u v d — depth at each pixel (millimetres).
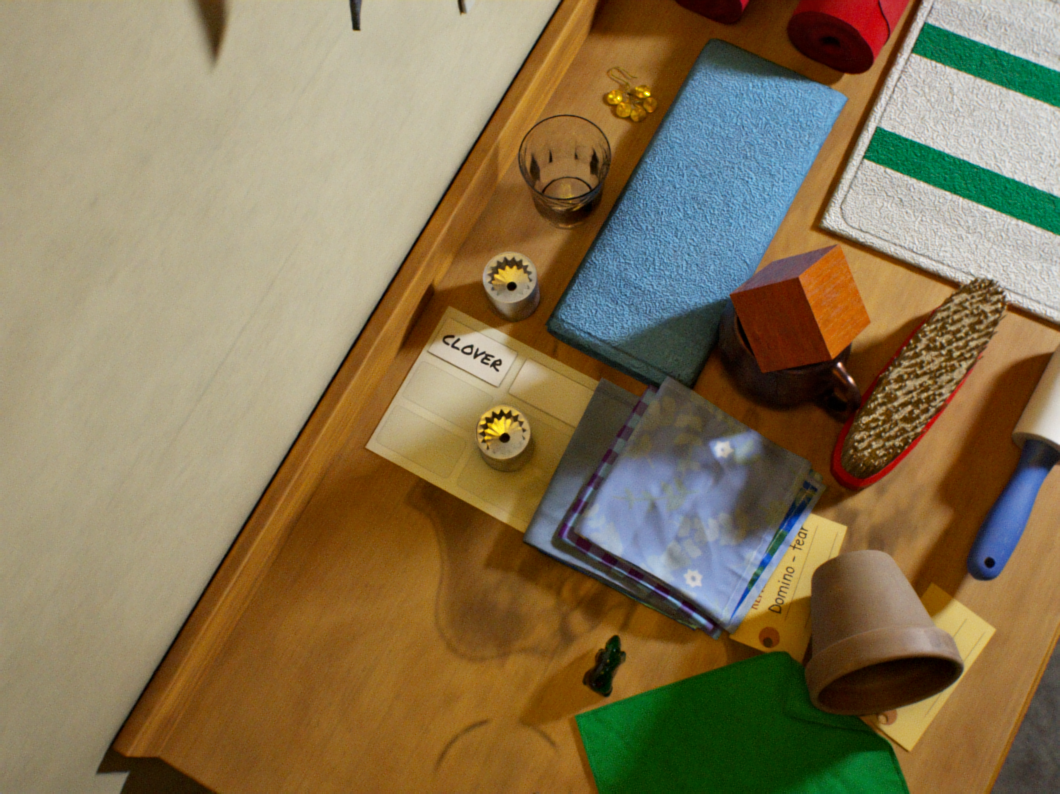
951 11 1173
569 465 1070
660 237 1111
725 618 1029
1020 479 1023
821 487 1063
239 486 973
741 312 986
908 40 1168
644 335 1090
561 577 1060
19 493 682
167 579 929
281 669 1054
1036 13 1167
